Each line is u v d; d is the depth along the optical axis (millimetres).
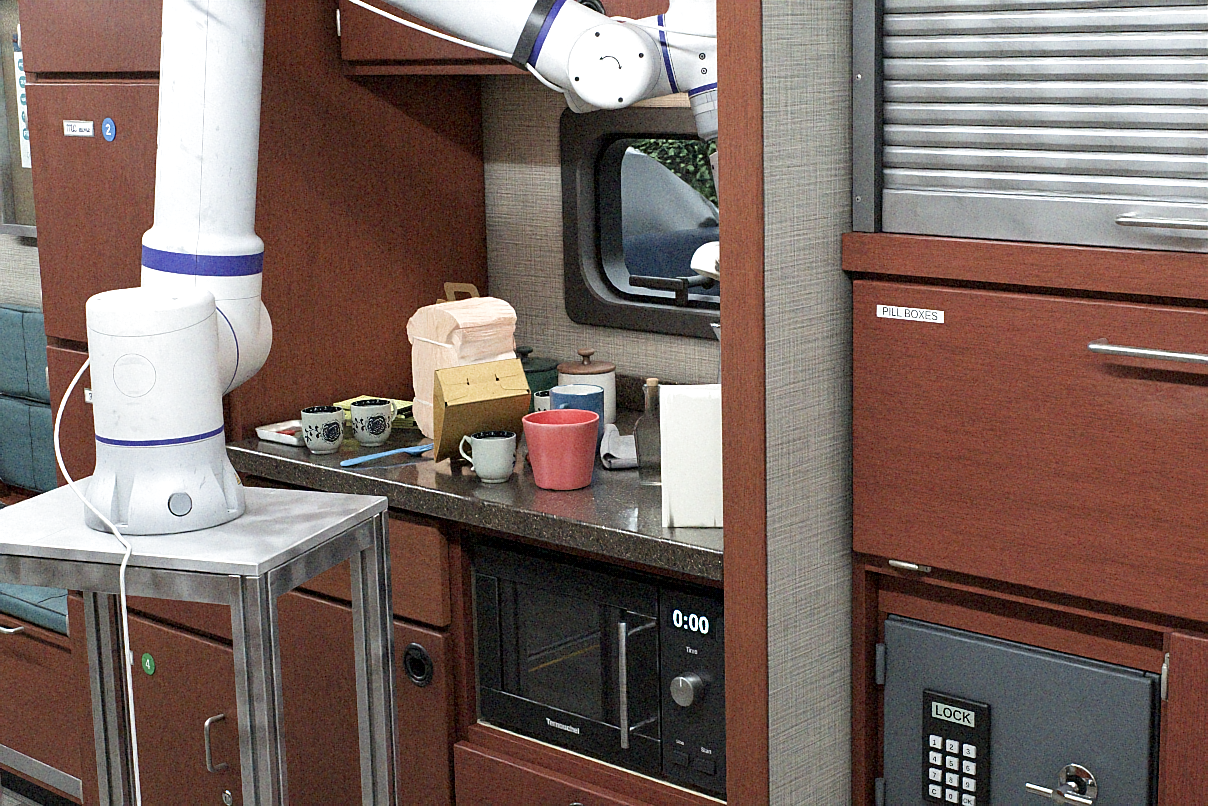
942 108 2219
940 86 2216
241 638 2220
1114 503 2112
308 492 2526
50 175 3250
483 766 2718
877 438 2318
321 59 3057
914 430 2279
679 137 3073
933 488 2274
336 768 2959
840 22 2263
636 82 2228
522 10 2238
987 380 2199
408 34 2937
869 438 2326
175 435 2333
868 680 2424
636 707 2538
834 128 2278
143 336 2302
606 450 2799
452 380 2661
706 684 2445
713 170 2449
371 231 3174
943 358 2235
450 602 2742
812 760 2393
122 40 3042
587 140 3158
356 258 3157
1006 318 2169
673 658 2477
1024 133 2151
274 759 2250
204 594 2230
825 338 2312
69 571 2294
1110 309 2079
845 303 2334
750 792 2338
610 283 3227
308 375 3110
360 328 3180
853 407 2336
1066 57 2105
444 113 3263
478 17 2244
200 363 2344
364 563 2487
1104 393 2100
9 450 4518
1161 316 2039
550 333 3301
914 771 2403
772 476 2265
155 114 3013
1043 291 2154
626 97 2233
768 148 2189
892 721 2414
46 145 3243
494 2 2238
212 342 2365
